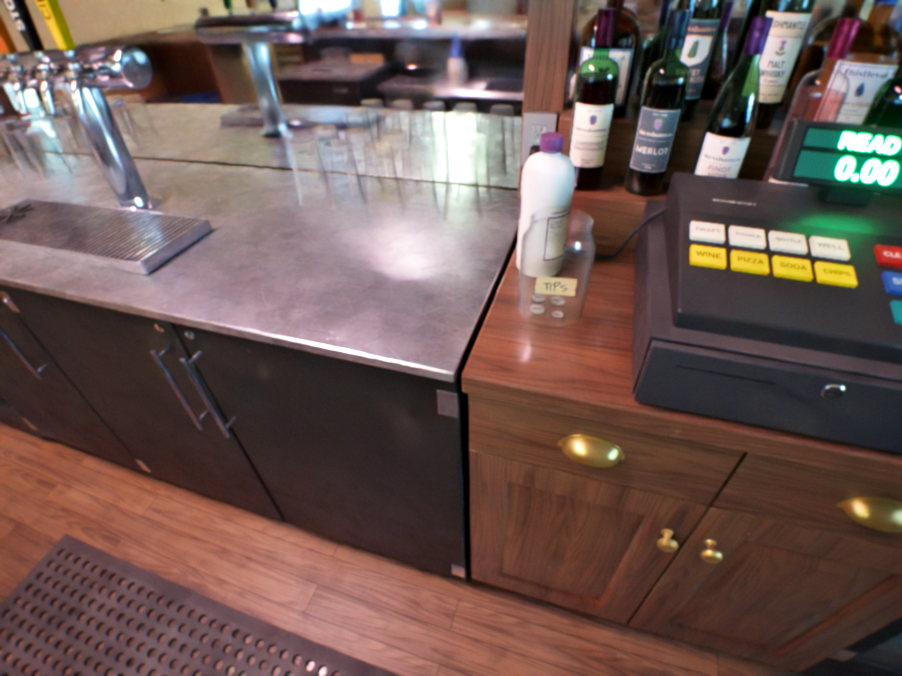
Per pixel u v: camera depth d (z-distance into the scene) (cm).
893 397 46.7
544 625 119.3
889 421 48.7
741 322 51.3
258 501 130.9
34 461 163.3
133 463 146.9
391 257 90.3
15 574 131.0
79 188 127.5
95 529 142.5
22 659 112.4
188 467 131.7
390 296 80.0
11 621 119.9
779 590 80.6
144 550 137.2
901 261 52.5
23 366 124.3
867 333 48.3
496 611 122.4
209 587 128.6
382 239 96.2
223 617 121.3
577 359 66.4
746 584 82.5
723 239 57.5
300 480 111.5
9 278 89.6
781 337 50.8
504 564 109.6
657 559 85.8
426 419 78.3
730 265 55.8
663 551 83.3
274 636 117.8
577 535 89.1
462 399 75.7
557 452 73.9
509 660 113.3
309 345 71.2
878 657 92.4
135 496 151.8
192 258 92.8
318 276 85.8
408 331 72.4
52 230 100.2
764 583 80.5
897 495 57.8
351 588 128.0
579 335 70.5
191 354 89.1
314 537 140.0
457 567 115.4
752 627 92.4
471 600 124.8
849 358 49.3
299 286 83.3
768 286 53.3
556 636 117.2
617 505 78.3
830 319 49.8
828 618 83.0
